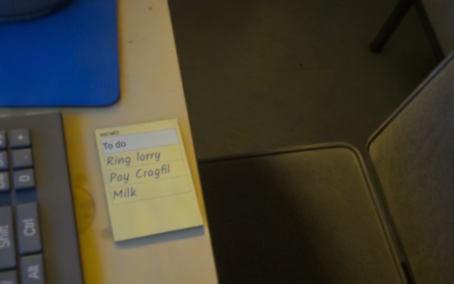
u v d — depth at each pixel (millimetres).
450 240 721
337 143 933
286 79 1539
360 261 822
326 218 845
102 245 475
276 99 1503
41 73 537
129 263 472
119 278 465
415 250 793
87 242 474
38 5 548
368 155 901
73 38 562
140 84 555
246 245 817
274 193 857
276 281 796
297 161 895
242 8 1630
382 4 1733
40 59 544
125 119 534
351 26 1670
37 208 462
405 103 806
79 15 576
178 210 498
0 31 551
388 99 1567
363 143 1486
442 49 1329
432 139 743
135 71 561
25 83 529
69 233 464
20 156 479
